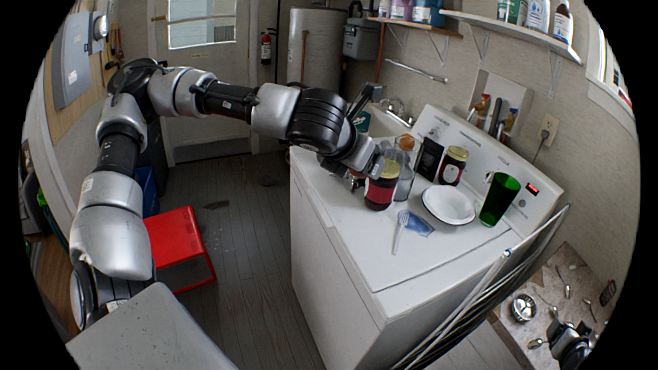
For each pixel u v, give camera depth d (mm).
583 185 593
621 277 358
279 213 1980
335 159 387
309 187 780
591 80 454
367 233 618
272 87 318
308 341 1190
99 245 172
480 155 826
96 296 142
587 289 475
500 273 714
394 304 464
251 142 2591
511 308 476
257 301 1353
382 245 590
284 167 2512
